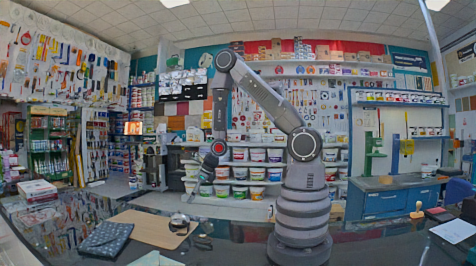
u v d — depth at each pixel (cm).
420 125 201.2
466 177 136.1
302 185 50.6
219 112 65.3
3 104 364.8
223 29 532.9
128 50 613.8
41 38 258.8
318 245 50.5
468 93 311.7
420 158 200.6
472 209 43.1
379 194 163.5
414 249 42.4
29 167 260.3
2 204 48.4
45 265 31.9
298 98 565.1
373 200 164.6
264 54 549.9
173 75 513.4
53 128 313.1
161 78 521.0
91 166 428.2
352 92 221.4
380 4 333.4
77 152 396.1
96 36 465.6
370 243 53.9
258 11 438.0
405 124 206.4
